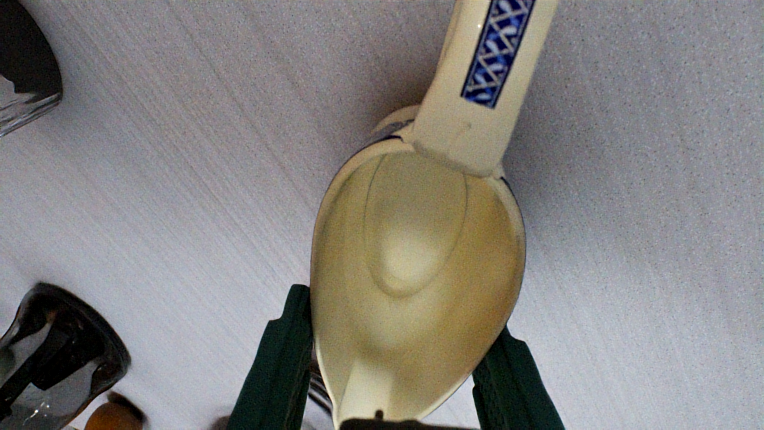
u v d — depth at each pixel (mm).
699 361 194
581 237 177
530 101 152
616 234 171
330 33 162
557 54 141
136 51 196
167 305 326
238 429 100
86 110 230
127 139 233
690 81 133
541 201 173
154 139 226
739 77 128
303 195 214
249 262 261
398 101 169
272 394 111
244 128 202
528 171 168
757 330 175
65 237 317
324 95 178
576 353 216
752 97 130
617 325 197
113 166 250
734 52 125
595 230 173
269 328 133
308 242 233
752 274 162
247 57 179
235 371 353
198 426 459
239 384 365
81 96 225
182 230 264
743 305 171
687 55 129
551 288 197
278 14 164
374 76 166
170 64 194
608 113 146
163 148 228
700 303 177
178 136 219
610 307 193
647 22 128
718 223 155
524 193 174
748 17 120
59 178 275
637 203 161
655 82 136
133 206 267
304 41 167
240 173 220
